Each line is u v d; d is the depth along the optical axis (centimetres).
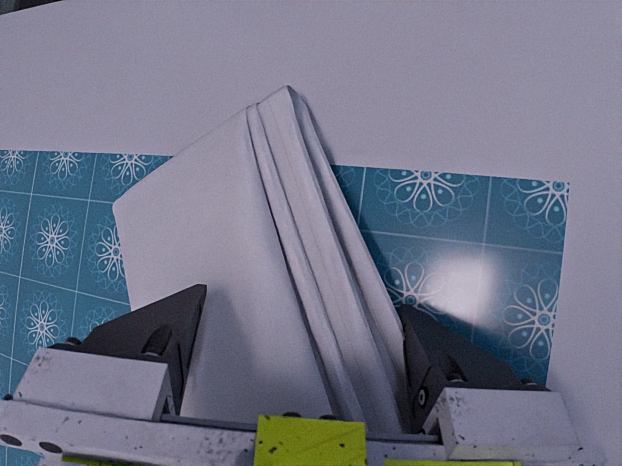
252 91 27.0
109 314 29.2
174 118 28.8
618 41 20.4
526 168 21.5
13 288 32.8
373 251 23.7
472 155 22.5
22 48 35.3
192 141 28.2
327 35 25.7
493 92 22.3
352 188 24.3
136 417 12.1
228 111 27.5
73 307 30.4
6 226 33.6
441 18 23.5
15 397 11.9
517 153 21.7
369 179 24.1
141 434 11.6
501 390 14.3
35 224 32.4
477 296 21.7
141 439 11.5
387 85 24.2
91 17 32.6
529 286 21.0
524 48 22.0
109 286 29.4
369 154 24.3
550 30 21.6
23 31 35.5
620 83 20.3
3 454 32.1
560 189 20.8
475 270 21.9
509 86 22.1
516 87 22.0
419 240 22.9
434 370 15.5
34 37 34.8
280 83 26.4
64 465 10.7
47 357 13.1
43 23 34.6
